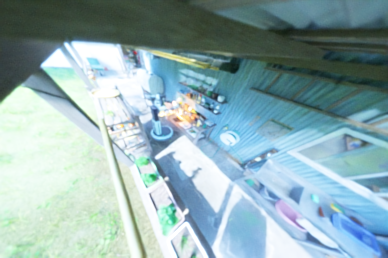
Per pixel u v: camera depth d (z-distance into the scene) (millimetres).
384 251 1023
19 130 2160
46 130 2191
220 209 1559
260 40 295
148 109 3647
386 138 807
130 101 3941
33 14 97
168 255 930
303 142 1232
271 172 1612
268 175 1560
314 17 232
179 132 2872
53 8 100
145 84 3269
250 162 1885
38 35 106
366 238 992
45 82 481
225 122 2072
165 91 3686
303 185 1356
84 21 114
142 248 284
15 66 329
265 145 1611
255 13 258
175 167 2008
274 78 1116
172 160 2124
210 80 1903
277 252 1281
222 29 209
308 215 1081
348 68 781
